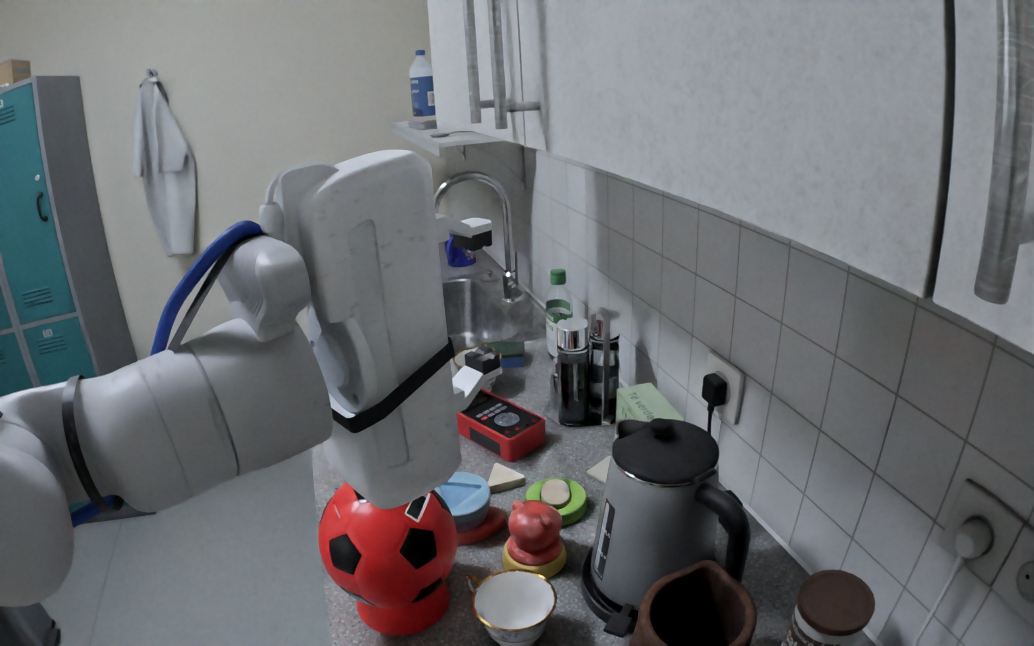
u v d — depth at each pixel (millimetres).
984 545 404
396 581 609
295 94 2199
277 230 269
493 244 1982
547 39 497
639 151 393
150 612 1717
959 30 147
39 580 177
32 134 1522
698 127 322
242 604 1795
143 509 232
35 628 1441
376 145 2385
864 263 225
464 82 795
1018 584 371
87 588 1779
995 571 401
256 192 2303
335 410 308
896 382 535
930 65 165
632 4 353
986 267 128
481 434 1029
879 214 210
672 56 327
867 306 562
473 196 2126
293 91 2191
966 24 143
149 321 2347
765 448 782
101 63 1868
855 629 473
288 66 2144
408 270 314
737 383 811
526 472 970
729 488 881
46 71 1785
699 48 300
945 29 153
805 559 712
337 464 347
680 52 319
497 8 497
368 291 303
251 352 259
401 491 345
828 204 239
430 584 638
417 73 1902
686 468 598
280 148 2266
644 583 637
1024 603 362
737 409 825
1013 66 103
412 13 2205
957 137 163
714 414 900
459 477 863
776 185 270
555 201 1385
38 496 183
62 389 231
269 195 265
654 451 625
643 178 396
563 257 1404
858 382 592
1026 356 373
